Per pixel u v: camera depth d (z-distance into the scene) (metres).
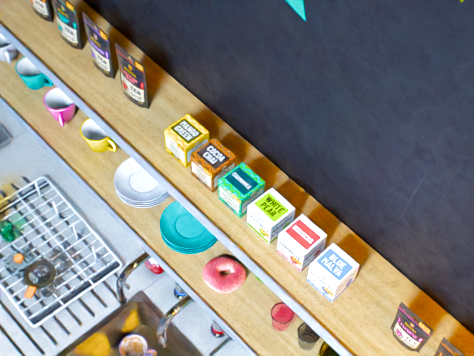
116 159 1.834
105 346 2.150
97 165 1.819
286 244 1.306
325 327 1.274
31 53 1.588
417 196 1.180
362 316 1.290
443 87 0.996
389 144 1.157
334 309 1.295
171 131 1.421
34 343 2.011
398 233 1.283
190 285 1.647
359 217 1.349
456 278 1.230
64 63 1.588
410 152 1.129
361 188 1.289
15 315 2.056
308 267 1.340
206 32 1.378
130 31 1.617
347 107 1.184
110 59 1.523
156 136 1.490
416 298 1.318
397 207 1.240
